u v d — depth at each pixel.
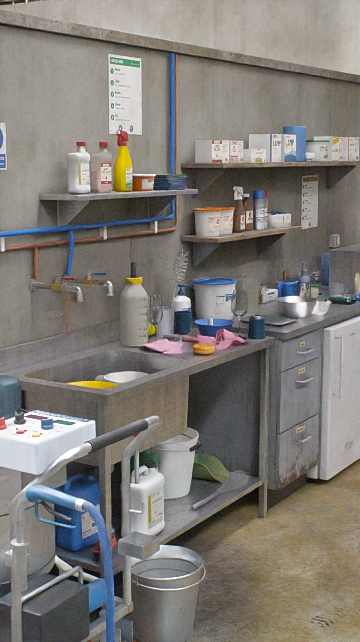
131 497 3.767
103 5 7.742
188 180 4.785
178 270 4.783
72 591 2.772
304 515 4.623
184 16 7.355
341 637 3.455
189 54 4.657
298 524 4.511
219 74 4.944
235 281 4.788
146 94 4.412
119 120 4.251
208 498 4.211
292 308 4.847
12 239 3.740
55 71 3.864
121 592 3.809
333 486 5.028
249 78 5.214
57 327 4.022
